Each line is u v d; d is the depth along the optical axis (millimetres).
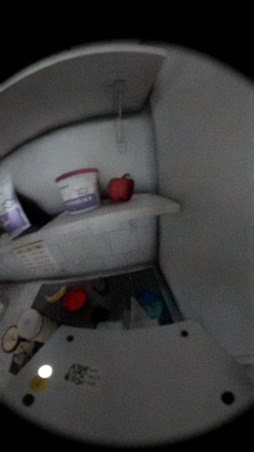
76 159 290
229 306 133
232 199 111
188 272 290
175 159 219
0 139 103
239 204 102
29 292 517
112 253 564
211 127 86
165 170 290
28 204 337
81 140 253
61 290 497
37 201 342
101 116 211
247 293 99
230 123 57
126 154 310
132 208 207
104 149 288
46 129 184
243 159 70
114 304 448
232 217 120
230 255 135
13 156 204
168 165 263
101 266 611
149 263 648
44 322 284
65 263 558
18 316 360
